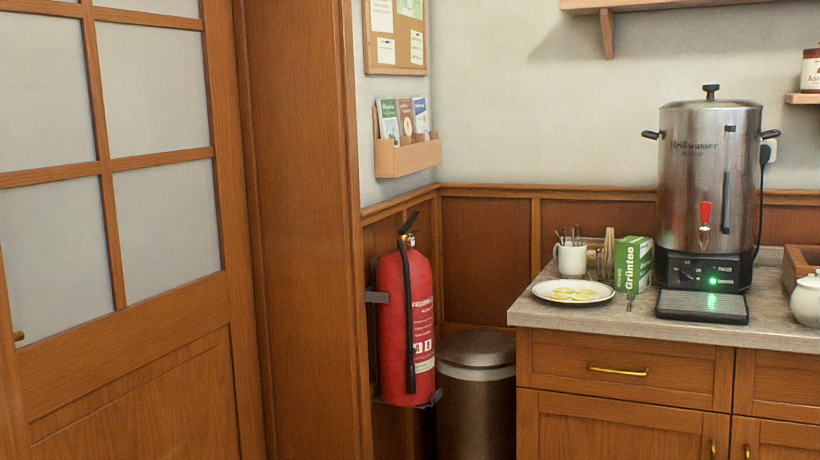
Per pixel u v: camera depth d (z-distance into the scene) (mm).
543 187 2295
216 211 1804
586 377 1739
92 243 1440
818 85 1866
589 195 2263
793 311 1580
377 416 2105
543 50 2252
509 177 2372
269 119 1836
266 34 1792
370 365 2043
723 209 1744
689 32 2085
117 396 1510
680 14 2085
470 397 2180
